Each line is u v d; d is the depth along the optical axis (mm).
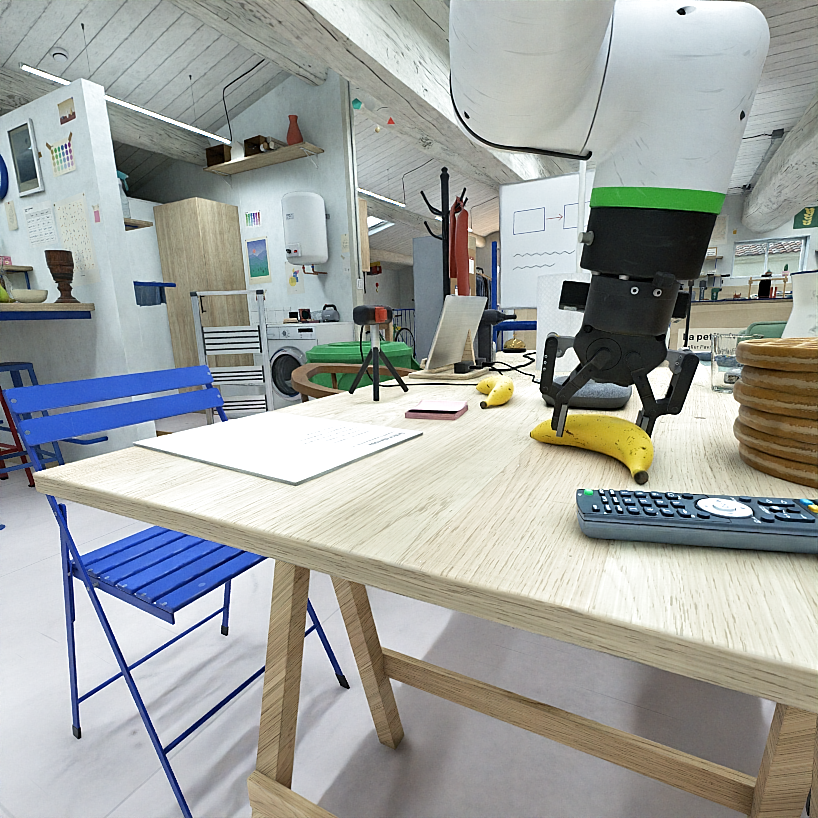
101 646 1348
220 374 3376
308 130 3986
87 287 2434
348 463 486
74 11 2904
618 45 332
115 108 3783
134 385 1039
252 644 1334
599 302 427
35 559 1868
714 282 7315
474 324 1214
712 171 356
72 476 481
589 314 440
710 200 366
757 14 332
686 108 340
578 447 521
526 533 324
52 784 946
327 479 446
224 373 3377
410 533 330
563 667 1208
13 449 2643
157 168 4822
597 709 1078
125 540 987
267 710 688
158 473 481
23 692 1188
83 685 1204
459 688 848
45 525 2186
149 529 1036
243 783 935
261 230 4438
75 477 477
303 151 3916
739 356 441
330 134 3895
